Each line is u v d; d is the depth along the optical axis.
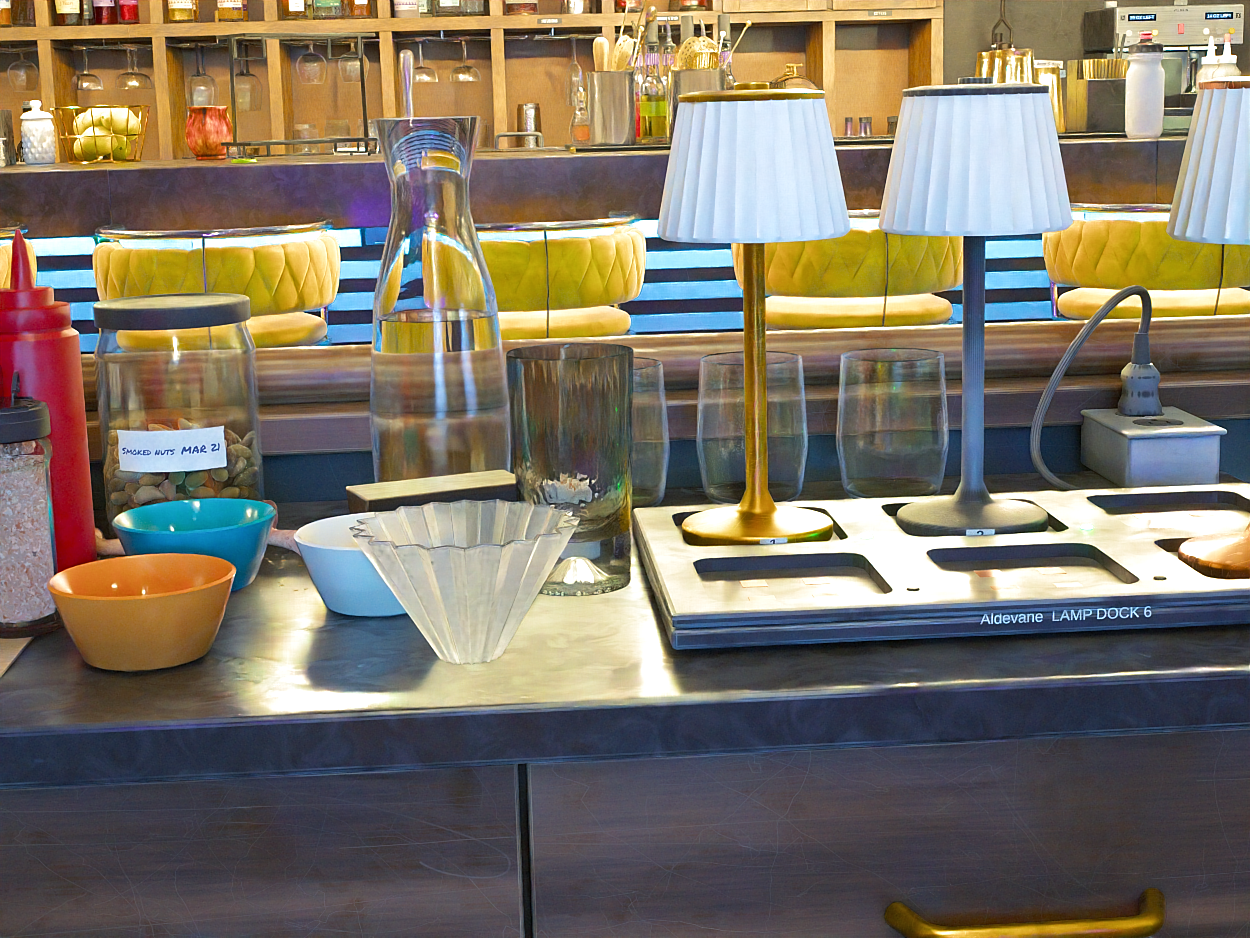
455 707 0.887
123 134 4.019
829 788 0.922
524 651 0.973
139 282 3.236
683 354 1.422
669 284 3.866
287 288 3.280
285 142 3.835
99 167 3.658
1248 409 1.416
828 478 1.423
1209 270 3.344
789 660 0.945
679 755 0.899
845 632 0.960
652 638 0.990
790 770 0.919
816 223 1.066
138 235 3.227
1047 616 0.967
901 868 0.932
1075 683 0.906
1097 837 0.937
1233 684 0.911
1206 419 1.417
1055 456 1.433
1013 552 1.080
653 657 0.957
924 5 5.941
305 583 1.124
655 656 0.958
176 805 0.900
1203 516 1.174
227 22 5.817
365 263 3.814
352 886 0.914
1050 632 0.970
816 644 0.972
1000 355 1.438
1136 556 1.045
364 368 1.406
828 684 0.905
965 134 1.067
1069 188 3.712
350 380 1.405
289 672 0.947
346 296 3.823
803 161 1.064
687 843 0.922
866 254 3.292
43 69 5.806
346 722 0.883
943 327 1.448
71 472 1.048
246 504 1.152
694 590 0.997
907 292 3.331
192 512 1.157
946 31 6.358
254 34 3.764
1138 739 0.929
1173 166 3.719
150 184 3.583
